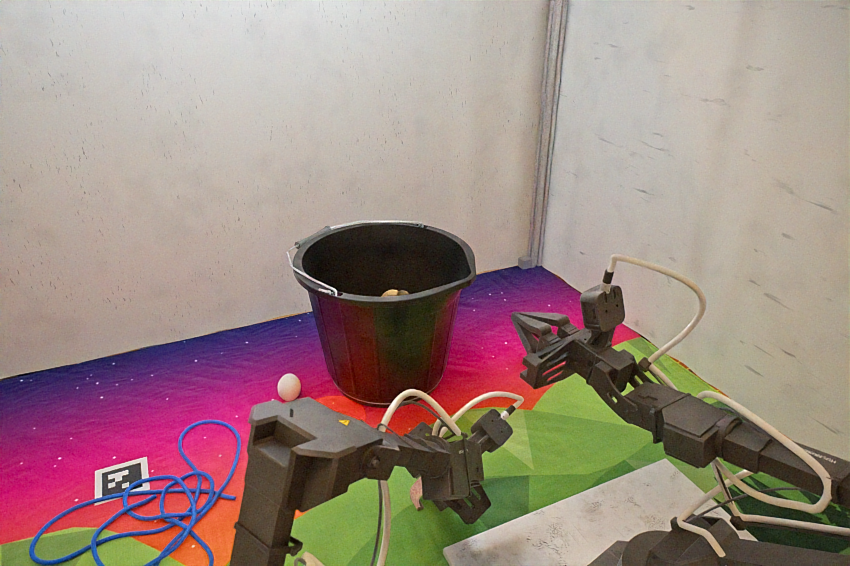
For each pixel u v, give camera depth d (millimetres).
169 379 1254
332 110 1313
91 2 1054
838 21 897
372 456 507
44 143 1110
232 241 1335
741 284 1135
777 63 991
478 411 1172
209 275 1350
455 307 1144
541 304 1526
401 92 1360
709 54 1103
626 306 1427
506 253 1681
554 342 784
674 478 1008
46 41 1050
